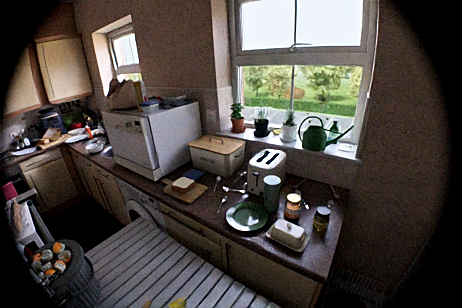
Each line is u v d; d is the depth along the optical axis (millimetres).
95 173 1935
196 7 1243
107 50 2338
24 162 1950
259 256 881
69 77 2314
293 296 855
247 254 928
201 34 1306
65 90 2312
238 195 1147
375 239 1133
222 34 1328
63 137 2312
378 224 1091
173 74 1605
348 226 1215
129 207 1540
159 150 1292
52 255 665
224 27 1329
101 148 1847
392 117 868
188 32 1360
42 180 2148
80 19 2189
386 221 1056
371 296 1271
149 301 751
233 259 1019
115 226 2207
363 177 1054
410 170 895
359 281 1309
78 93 2453
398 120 857
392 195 990
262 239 856
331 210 982
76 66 2350
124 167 1552
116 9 1715
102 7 1832
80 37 2307
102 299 753
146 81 1848
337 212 965
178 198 1137
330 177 1163
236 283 818
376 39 862
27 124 2286
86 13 2057
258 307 720
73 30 2310
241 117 1544
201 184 1272
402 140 875
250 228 897
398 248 1059
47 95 2166
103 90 2436
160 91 1771
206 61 1370
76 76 2381
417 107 787
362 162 1030
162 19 1447
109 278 848
